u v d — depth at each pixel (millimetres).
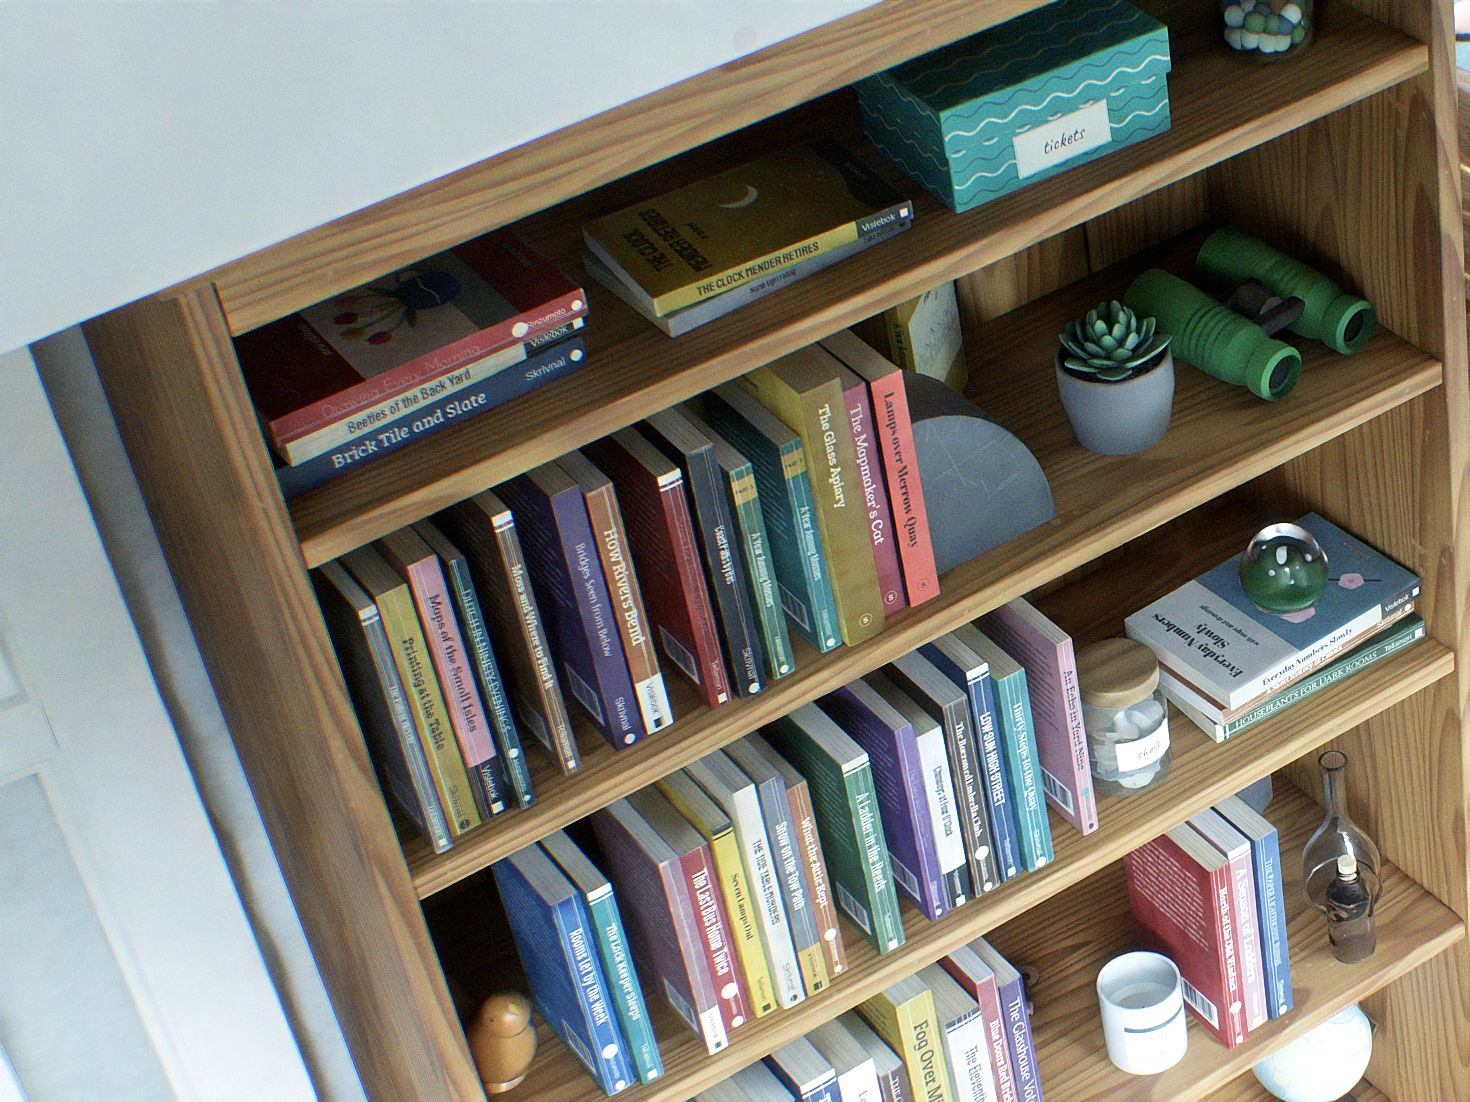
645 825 1994
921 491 1964
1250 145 1974
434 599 1765
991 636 2201
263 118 324
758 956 2070
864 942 2151
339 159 332
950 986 2240
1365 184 2172
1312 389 2174
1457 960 2585
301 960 2208
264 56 320
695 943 2014
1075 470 2117
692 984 2031
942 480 1990
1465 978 2587
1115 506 2079
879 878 2100
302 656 1701
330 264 1597
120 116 313
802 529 1915
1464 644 2355
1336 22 2067
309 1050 2252
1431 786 2487
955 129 1862
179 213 323
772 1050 2096
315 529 1681
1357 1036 2697
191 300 1556
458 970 2158
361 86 329
